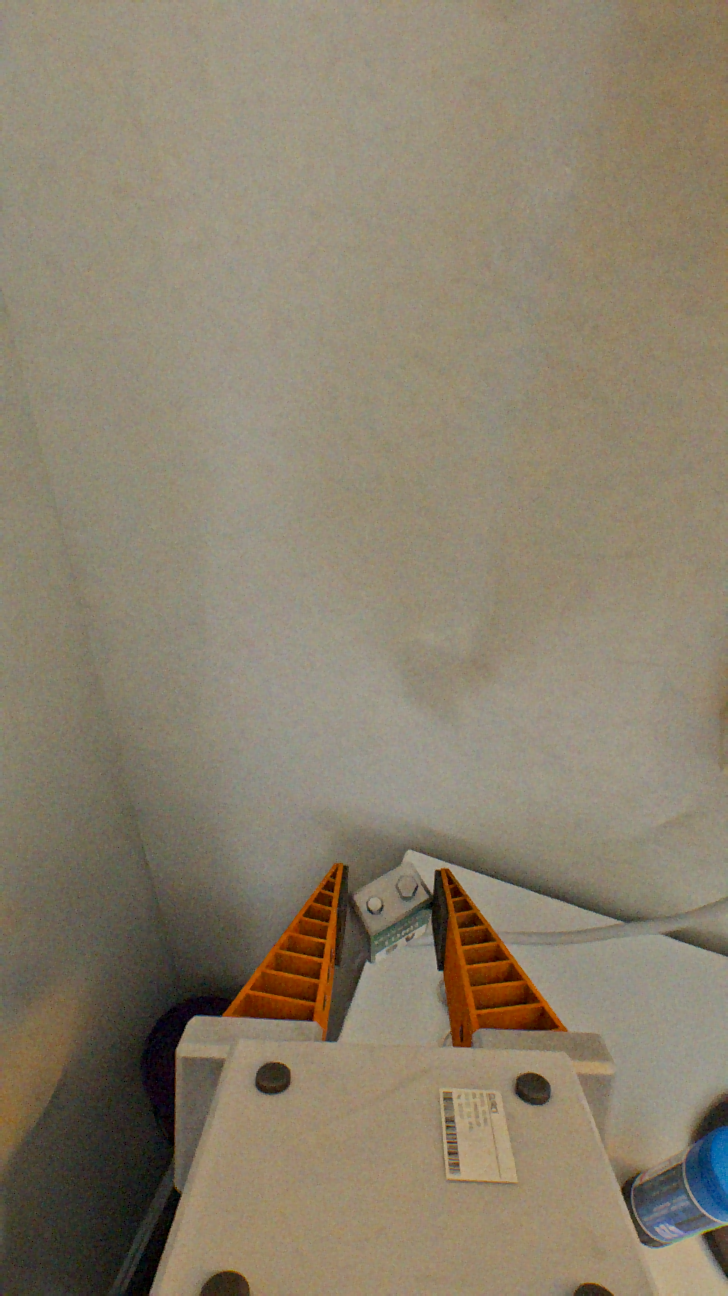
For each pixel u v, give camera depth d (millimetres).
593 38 178
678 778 338
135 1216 881
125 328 275
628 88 182
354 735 394
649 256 205
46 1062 519
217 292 254
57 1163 594
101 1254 789
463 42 187
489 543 287
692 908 400
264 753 433
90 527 353
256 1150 105
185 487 317
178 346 273
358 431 272
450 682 344
